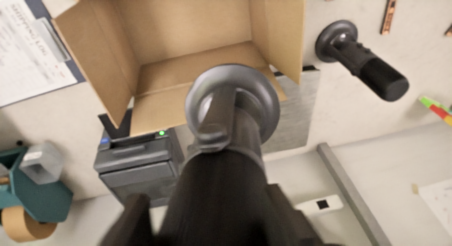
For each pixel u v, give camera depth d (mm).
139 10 471
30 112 587
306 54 615
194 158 153
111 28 409
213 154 149
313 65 624
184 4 479
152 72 517
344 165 863
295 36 353
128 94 440
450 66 731
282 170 883
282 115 685
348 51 523
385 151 882
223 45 554
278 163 908
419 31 620
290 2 331
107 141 595
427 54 680
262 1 401
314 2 526
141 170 567
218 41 545
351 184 741
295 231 69
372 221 647
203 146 144
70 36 294
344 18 563
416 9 573
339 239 679
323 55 611
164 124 400
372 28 593
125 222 79
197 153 154
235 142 159
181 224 98
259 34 474
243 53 514
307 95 649
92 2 348
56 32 471
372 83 459
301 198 792
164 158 558
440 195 723
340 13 553
